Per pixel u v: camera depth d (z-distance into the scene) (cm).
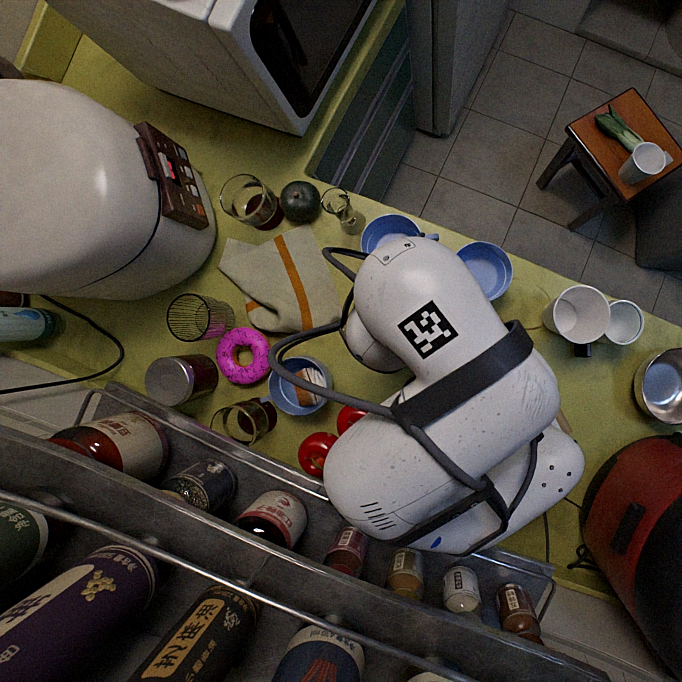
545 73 144.2
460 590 38.5
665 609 39.3
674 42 138.4
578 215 141.9
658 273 141.0
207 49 42.4
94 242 42.8
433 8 79.1
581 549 63.9
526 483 32.6
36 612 21.4
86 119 42.5
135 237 46.5
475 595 38.2
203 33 39.2
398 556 41.5
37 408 50.5
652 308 140.5
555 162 119.3
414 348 21.5
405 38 86.7
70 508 29.5
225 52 41.6
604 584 61.7
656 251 124.8
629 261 141.2
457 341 21.0
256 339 62.1
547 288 65.7
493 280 65.3
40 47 63.5
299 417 64.9
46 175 41.0
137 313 65.6
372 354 34.1
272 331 61.6
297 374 59.7
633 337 57.5
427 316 21.0
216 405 65.0
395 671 28.9
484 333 21.3
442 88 107.9
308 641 25.5
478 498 24.2
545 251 141.4
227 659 23.6
